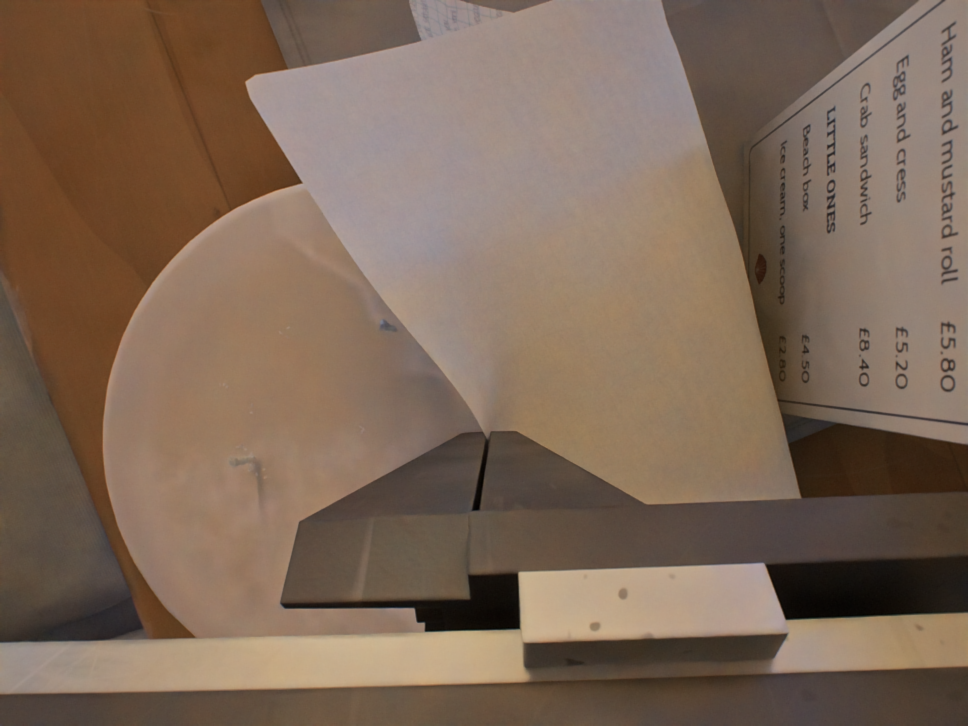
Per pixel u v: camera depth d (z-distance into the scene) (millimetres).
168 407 182
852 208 178
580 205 185
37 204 249
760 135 236
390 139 163
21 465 488
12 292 252
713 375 188
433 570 65
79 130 250
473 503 76
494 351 174
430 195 166
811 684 55
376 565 66
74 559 492
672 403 181
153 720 55
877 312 167
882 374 165
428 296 159
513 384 178
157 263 250
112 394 181
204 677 58
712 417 185
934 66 146
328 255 181
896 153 159
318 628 182
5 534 489
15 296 252
